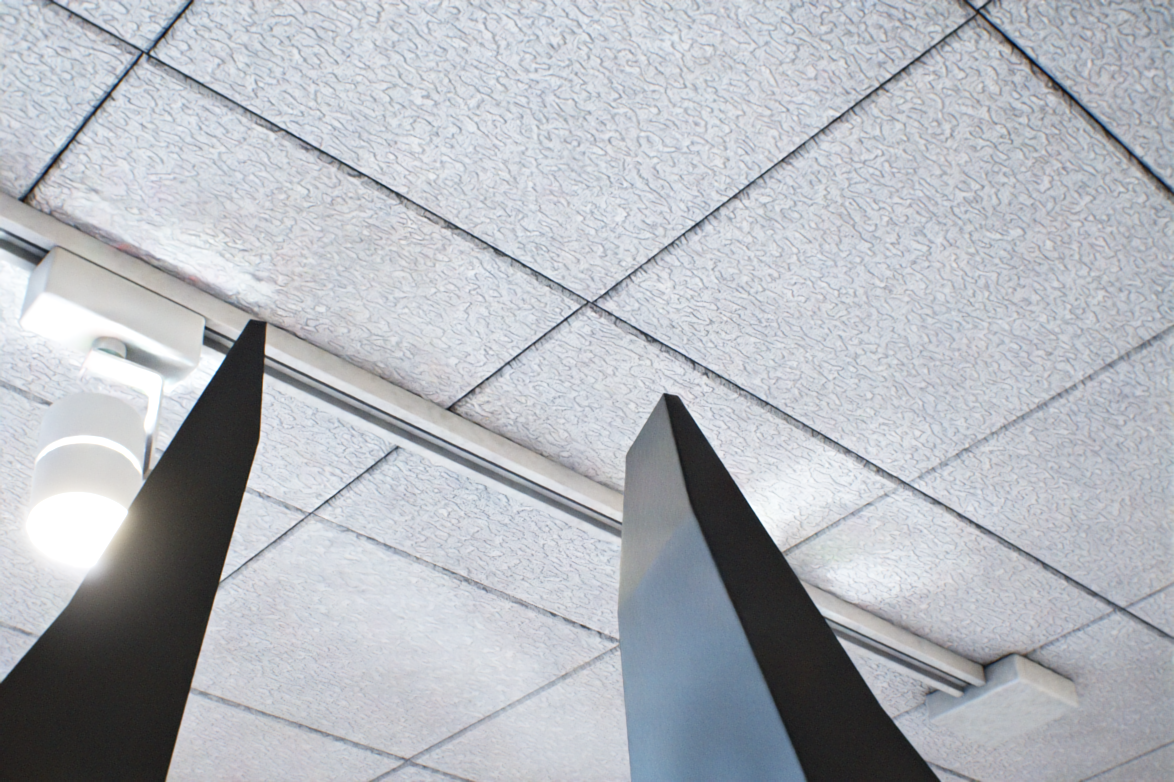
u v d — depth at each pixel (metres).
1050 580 1.319
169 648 0.104
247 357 0.130
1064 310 1.027
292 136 0.880
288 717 1.460
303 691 1.417
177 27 0.809
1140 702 1.533
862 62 0.849
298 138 0.882
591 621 1.332
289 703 1.436
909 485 1.195
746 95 0.866
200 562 0.111
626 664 0.144
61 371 1.032
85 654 0.101
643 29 0.826
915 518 1.227
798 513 1.210
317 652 1.358
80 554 0.850
